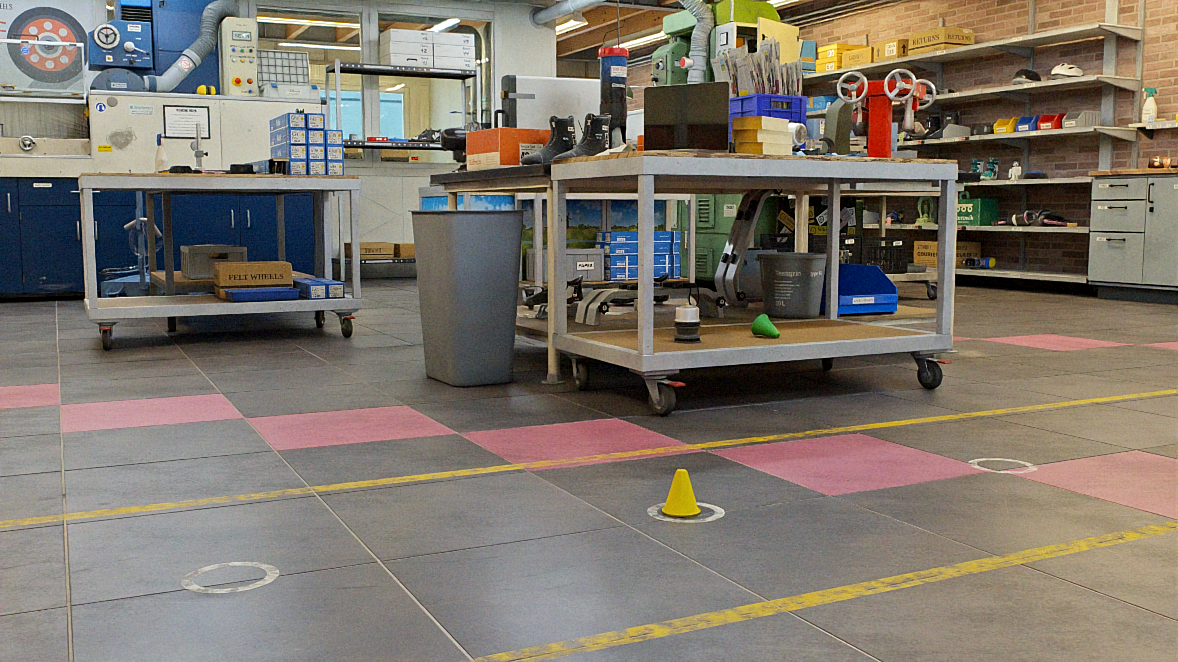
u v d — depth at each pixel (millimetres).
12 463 2656
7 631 1588
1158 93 7714
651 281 3199
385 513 2219
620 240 6732
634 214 7109
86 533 2077
